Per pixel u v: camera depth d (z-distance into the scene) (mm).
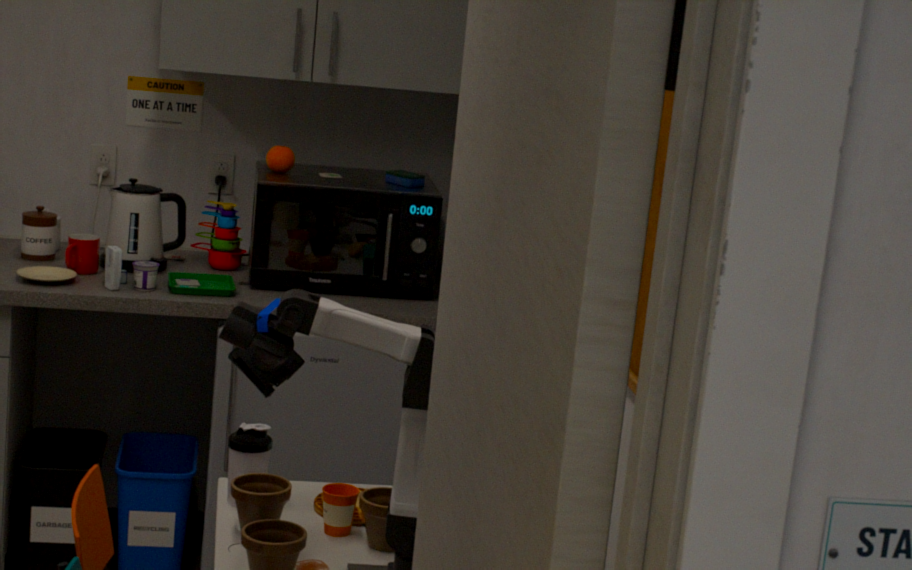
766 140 958
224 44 4249
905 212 992
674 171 1022
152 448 4575
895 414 1022
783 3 941
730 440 999
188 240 4687
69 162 4593
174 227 4673
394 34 4300
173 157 4627
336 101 4651
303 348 4156
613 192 1095
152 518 4291
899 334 1010
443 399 1913
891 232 994
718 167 972
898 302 1005
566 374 1143
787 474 1009
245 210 4688
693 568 1015
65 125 4568
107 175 4607
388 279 4315
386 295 4369
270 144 4654
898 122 979
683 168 1018
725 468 1002
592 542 1151
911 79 973
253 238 4244
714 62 995
